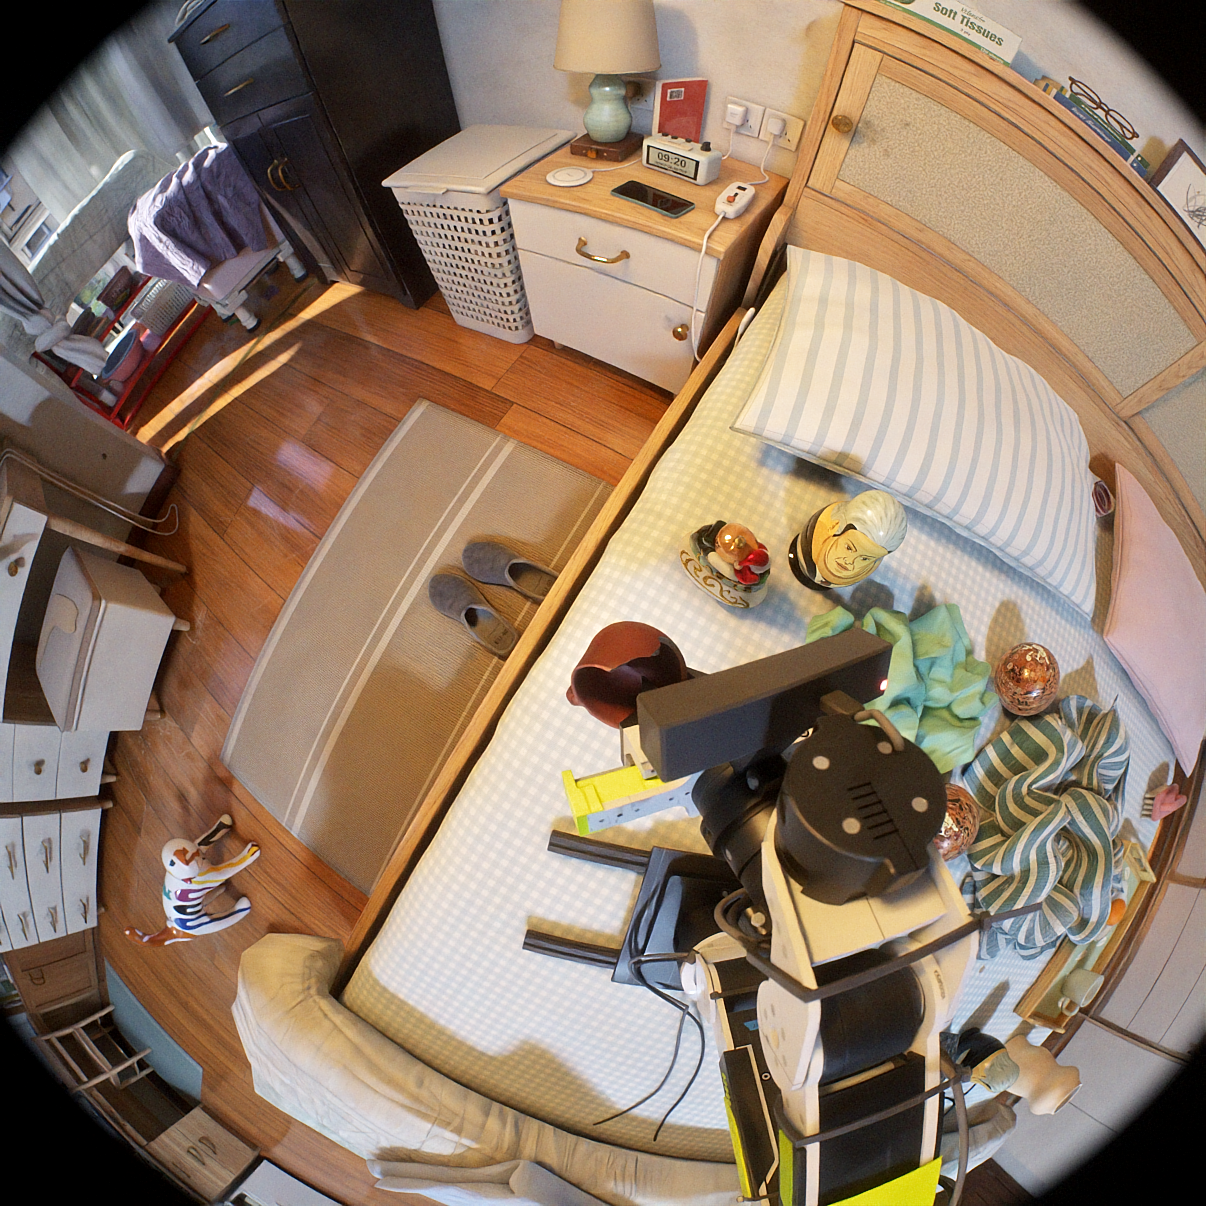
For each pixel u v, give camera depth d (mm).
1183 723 353
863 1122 62
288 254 1151
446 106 712
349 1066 260
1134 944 575
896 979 103
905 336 446
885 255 580
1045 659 390
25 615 583
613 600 500
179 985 683
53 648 537
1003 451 417
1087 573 420
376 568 1041
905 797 122
